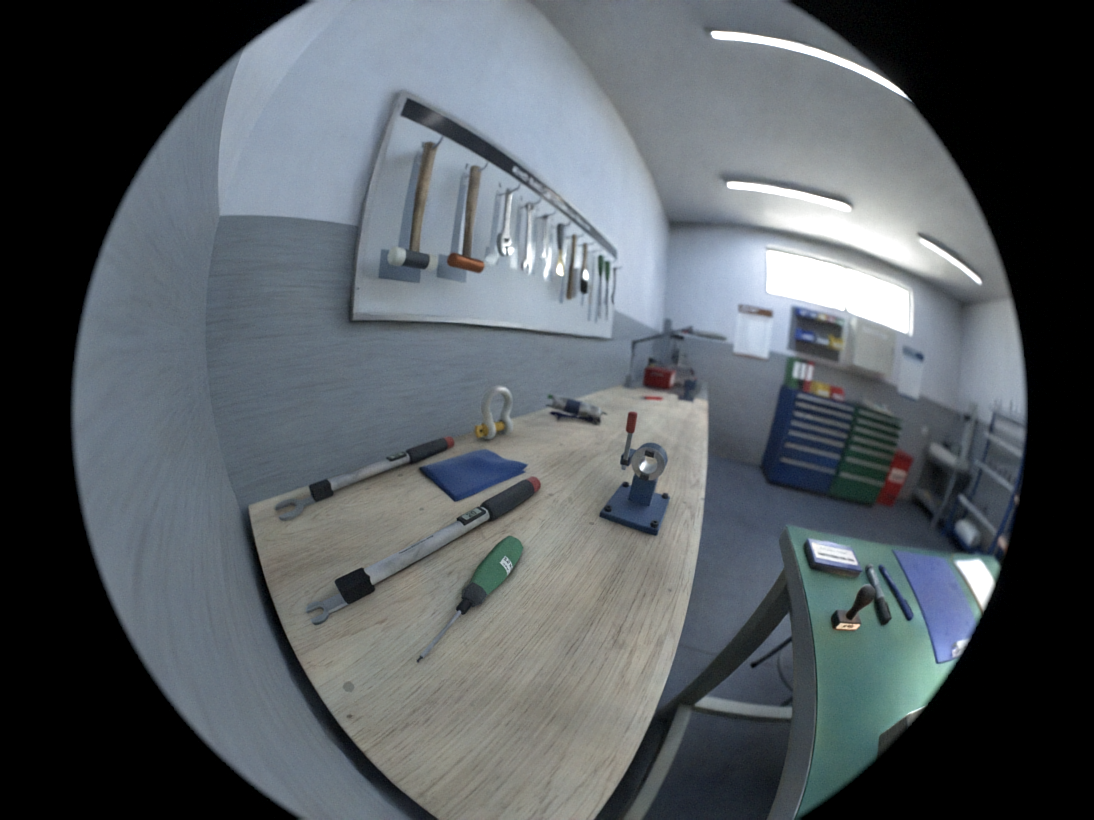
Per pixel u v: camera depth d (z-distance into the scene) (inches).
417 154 15.66
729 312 105.34
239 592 4.59
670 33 14.24
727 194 71.05
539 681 6.88
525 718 5.41
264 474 12.90
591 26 16.55
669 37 15.44
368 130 11.61
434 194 18.80
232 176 5.16
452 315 24.73
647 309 91.87
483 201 23.52
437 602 9.77
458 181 20.21
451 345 26.31
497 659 7.62
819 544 11.86
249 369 11.23
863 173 23.12
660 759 12.16
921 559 6.23
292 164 8.51
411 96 11.93
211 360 8.64
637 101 38.53
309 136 8.21
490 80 17.17
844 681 3.27
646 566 12.92
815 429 74.79
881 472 58.73
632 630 9.12
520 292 32.35
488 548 13.66
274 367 12.82
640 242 73.01
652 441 32.26
